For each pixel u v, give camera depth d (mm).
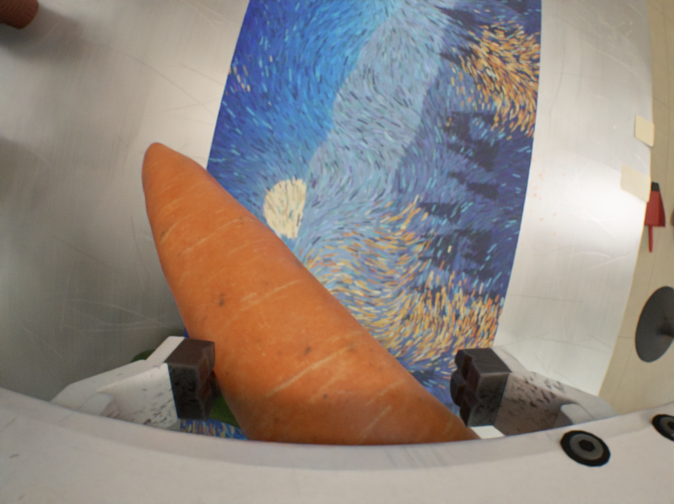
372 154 217
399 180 220
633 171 235
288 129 211
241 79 204
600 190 235
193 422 229
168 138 207
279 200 216
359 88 211
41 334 214
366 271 225
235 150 210
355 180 218
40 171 200
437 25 209
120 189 208
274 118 209
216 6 198
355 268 225
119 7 190
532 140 224
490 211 227
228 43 203
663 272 1242
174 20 197
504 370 78
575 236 238
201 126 208
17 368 216
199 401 77
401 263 226
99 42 193
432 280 229
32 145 197
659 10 1088
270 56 204
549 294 241
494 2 209
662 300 1245
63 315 215
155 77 201
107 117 201
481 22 210
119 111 202
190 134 208
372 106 213
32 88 191
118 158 206
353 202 219
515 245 231
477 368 79
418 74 212
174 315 221
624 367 1281
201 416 78
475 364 81
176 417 77
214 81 205
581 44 220
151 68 200
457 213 225
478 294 233
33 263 208
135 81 200
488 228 228
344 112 212
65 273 211
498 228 229
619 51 223
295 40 204
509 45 214
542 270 238
